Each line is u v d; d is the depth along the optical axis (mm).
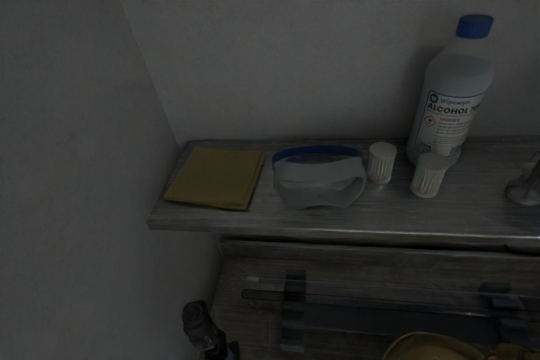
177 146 713
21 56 337
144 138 577
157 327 626
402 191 509
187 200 544
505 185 492
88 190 436
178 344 721
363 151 596
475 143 574
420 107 489
